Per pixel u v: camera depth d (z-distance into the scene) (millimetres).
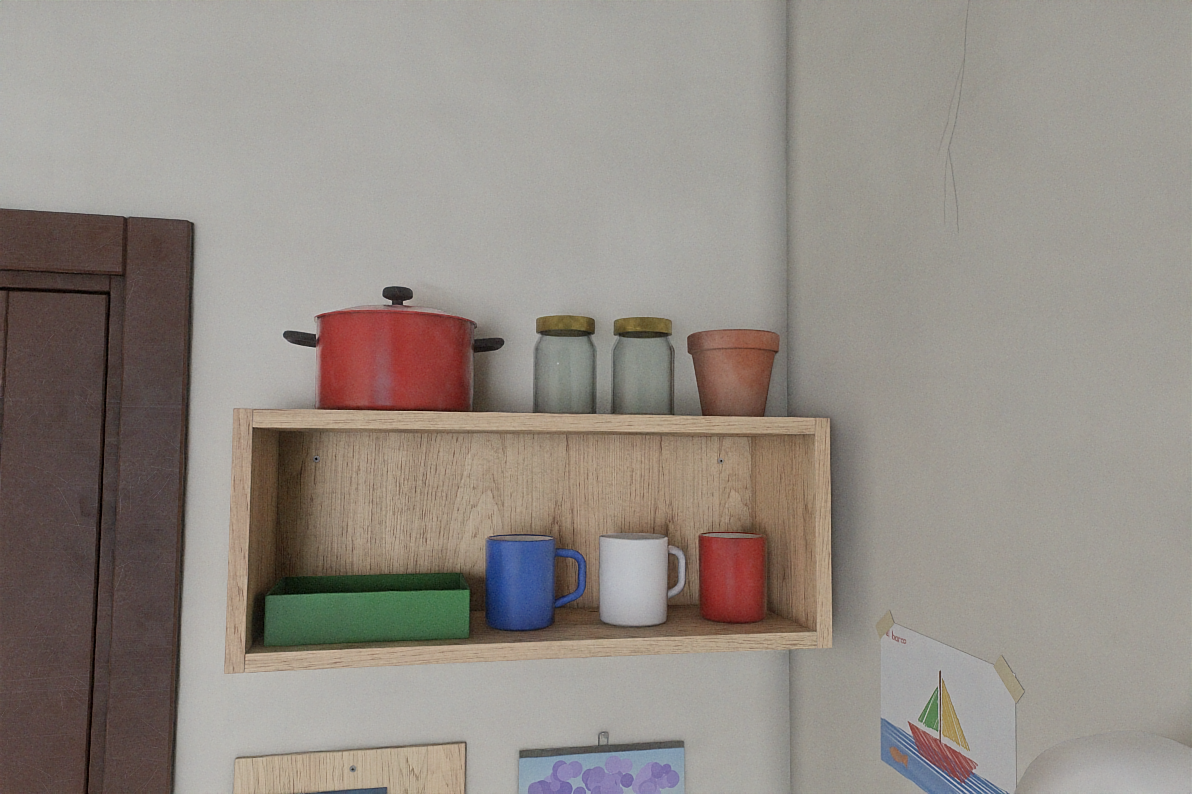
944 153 848
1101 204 656
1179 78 594
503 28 1131
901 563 906
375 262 1082
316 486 1038
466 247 1106
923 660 865
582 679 1107
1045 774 504
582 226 1138
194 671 1016
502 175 1120
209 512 1028
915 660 878
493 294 1110
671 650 926
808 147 1136
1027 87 737
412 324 901
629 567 976
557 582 1090
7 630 980
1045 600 704
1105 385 649
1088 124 671
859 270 1001
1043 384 710
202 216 1044
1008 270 754
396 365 894
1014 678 737
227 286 1046
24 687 981
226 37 1061
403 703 1061
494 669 1085
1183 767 469
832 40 1079
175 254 1021
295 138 1071
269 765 1020
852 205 1020
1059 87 701
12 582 983
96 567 1003
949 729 823
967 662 798
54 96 1019
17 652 981
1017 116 748
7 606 981
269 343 1052
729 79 1191
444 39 1115
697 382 1059
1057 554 692
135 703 987
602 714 1110
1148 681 609
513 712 1087
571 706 1102
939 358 848
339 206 1077
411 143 1099
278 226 1061
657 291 1155
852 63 1028
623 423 929
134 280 1010
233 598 841
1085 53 676
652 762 1115
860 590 986
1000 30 773
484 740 1078
